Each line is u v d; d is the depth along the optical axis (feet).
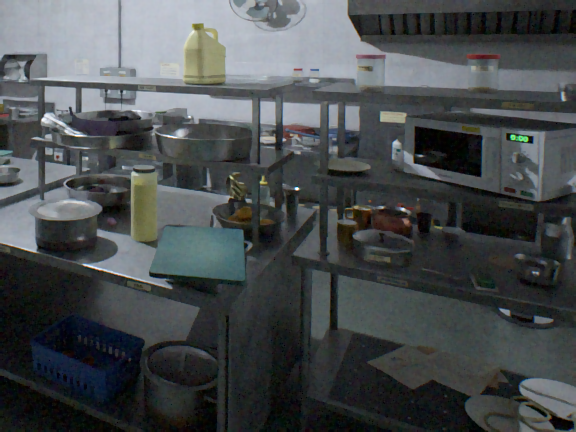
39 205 7.738
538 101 5.760
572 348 9.137
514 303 5.768
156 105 18.699
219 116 17.465
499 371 7.492
